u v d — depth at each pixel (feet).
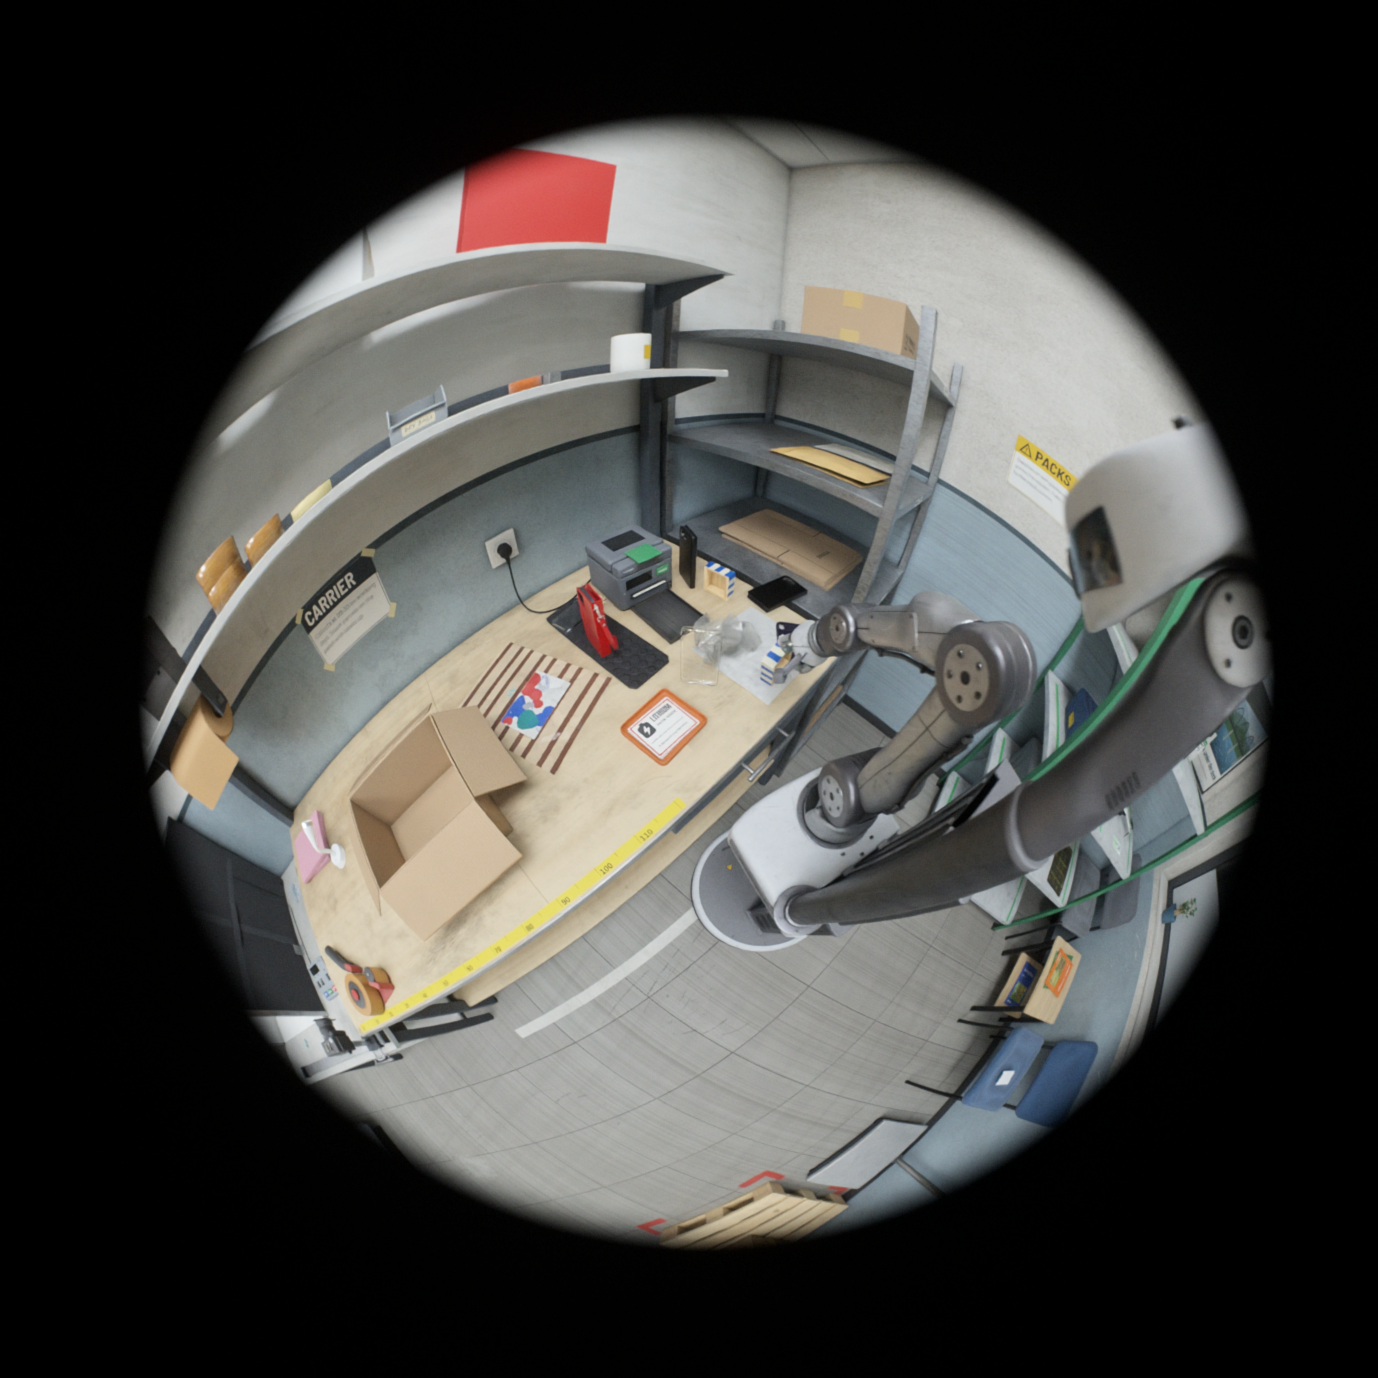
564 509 2.844
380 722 2.110
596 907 3.192
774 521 4.094
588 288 1.154
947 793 4.552
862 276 1.267
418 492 1.600
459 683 2.453
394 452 0.801
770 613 3.106
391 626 2.003
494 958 1.244
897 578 3.728
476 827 1.360
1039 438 1.429
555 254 0.445
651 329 1.789
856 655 4.613
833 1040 2.474
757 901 3.408
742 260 1.423
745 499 4.689
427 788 1.842
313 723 1.457
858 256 0.984
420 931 0.969
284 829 1.023
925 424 2.488
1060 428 1.090
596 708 2.411
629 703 2.453
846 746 5.612
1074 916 1.682
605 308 1.444
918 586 3.926
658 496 3.382
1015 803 0.367
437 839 1.225
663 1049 2.474
